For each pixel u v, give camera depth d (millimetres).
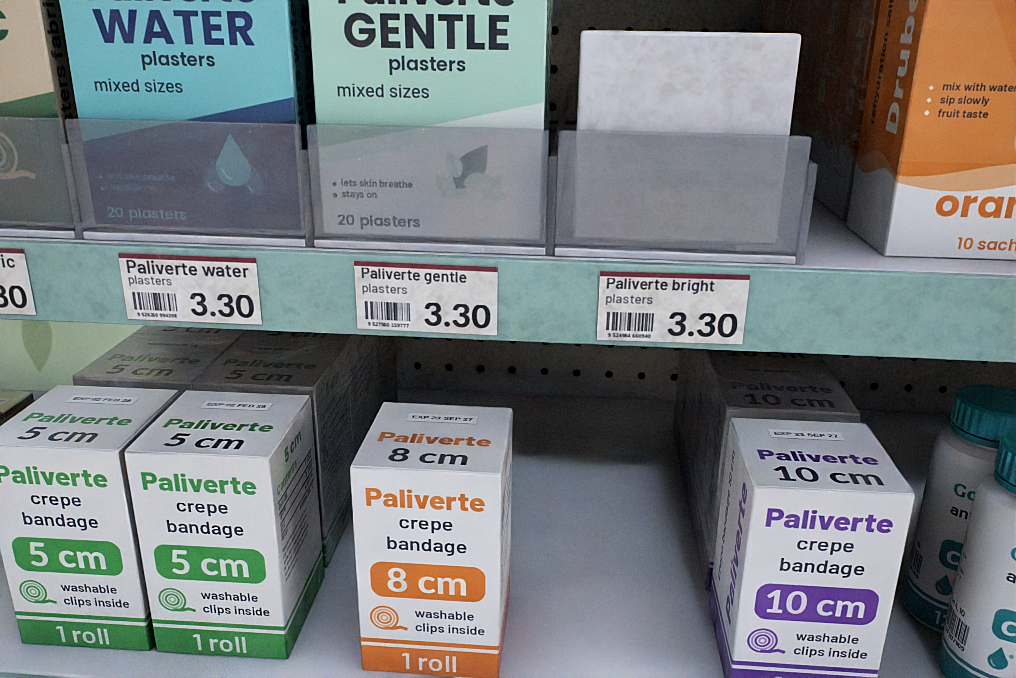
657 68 279
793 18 456
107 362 448
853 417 403
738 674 373
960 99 283
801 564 351
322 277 302
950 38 277
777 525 346
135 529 379
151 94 295
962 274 284
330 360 455
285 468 380
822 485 342
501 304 300
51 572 386
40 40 292
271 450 362
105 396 410
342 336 488
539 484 544
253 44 286
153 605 388
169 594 385
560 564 465
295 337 486
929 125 287
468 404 653
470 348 668
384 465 352
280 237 306
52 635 398
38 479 369
